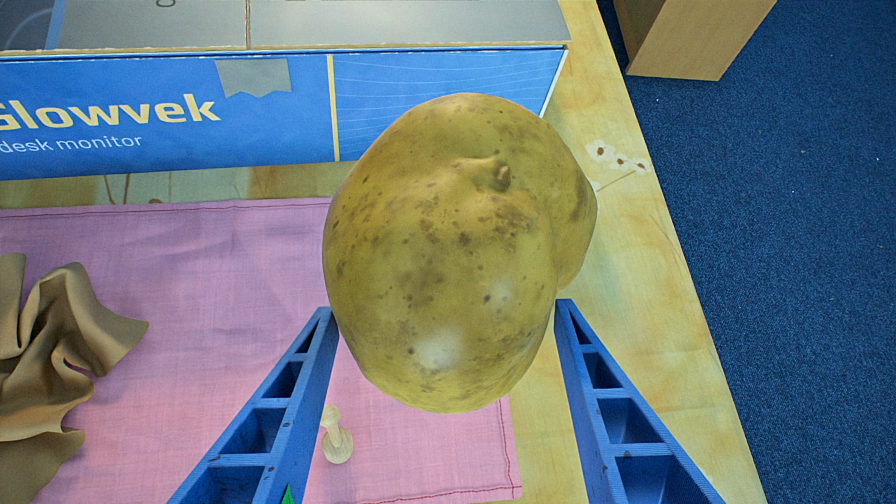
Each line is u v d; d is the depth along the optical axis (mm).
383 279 110
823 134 1693
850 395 1305
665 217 531
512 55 432
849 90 1804
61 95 393
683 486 95
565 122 572
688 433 439
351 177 127
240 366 417
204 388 407
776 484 1186
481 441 416
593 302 482
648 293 492
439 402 123
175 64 387
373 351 116
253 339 427
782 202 1547
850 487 1204
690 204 1500
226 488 102
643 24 1622
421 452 406
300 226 477
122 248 447
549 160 125
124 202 466
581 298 482
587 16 649
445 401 123
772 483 1186
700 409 448
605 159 555
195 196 478
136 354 410
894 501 1202
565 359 130
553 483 410
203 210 472
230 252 457
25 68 369
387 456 402
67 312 410
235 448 107
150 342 416
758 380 1291
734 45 1613
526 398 436
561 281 153
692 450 433
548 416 432
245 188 488
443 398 121
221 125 446
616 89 600
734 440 439
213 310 434
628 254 508
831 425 1264
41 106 399
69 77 381
